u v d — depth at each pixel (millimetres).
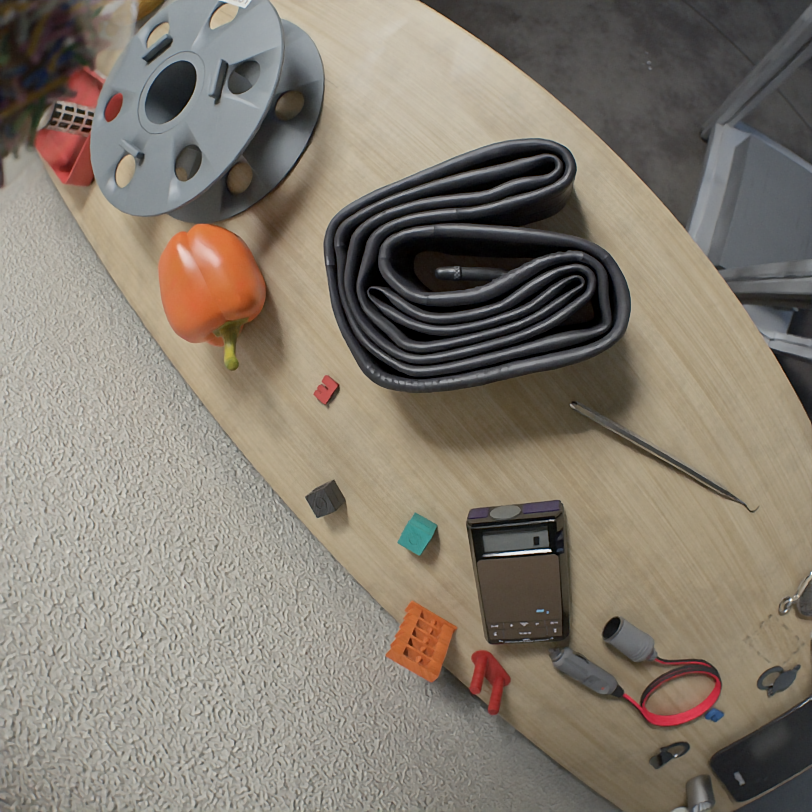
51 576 214
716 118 717
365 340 272
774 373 251
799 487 258
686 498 289
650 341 276
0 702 138
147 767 177
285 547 390
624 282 222
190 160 337
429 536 331
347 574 423
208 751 212
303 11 281
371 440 349
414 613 361
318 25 282
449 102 275
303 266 333
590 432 301
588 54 874
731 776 303
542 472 317
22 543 210
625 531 308
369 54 279
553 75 918
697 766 332
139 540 284
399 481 350
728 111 651
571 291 233
